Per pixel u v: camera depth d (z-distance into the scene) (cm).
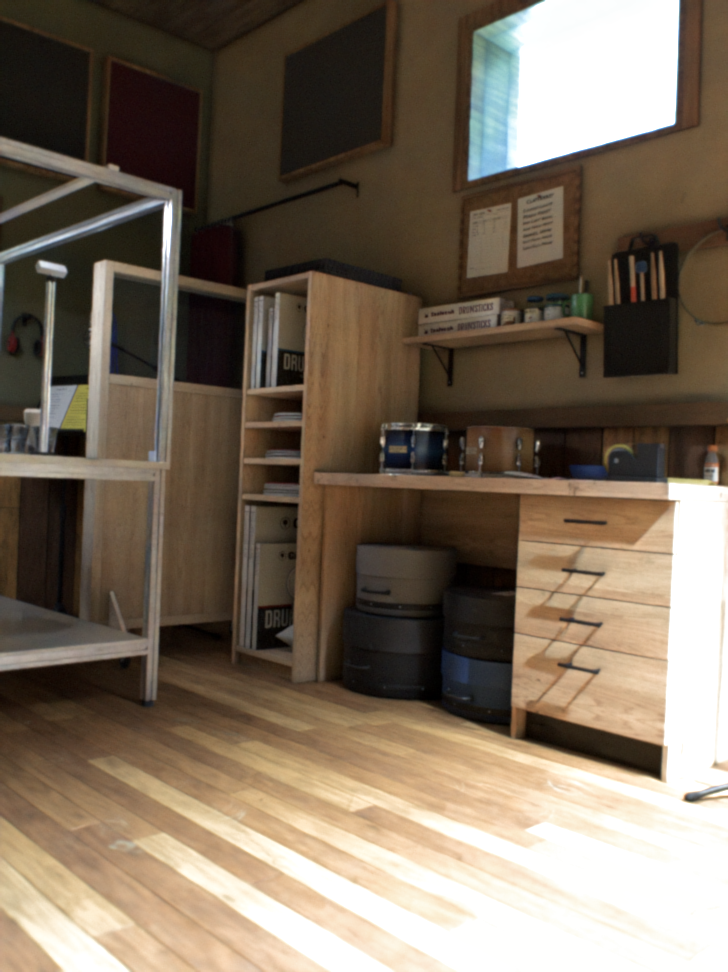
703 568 255.8
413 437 342.5
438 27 397.4
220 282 488.3
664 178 314.4
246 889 171.7
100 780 229.2
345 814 213.3
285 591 381.1
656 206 316.5
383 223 419.7
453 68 390.0
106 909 160.9
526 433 328.0
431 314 376.9
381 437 350.9
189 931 154.5
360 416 369.7
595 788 239.4
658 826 213.2
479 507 366.6
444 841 199.4
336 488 358.4
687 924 164.1
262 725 288.0
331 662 359.3
